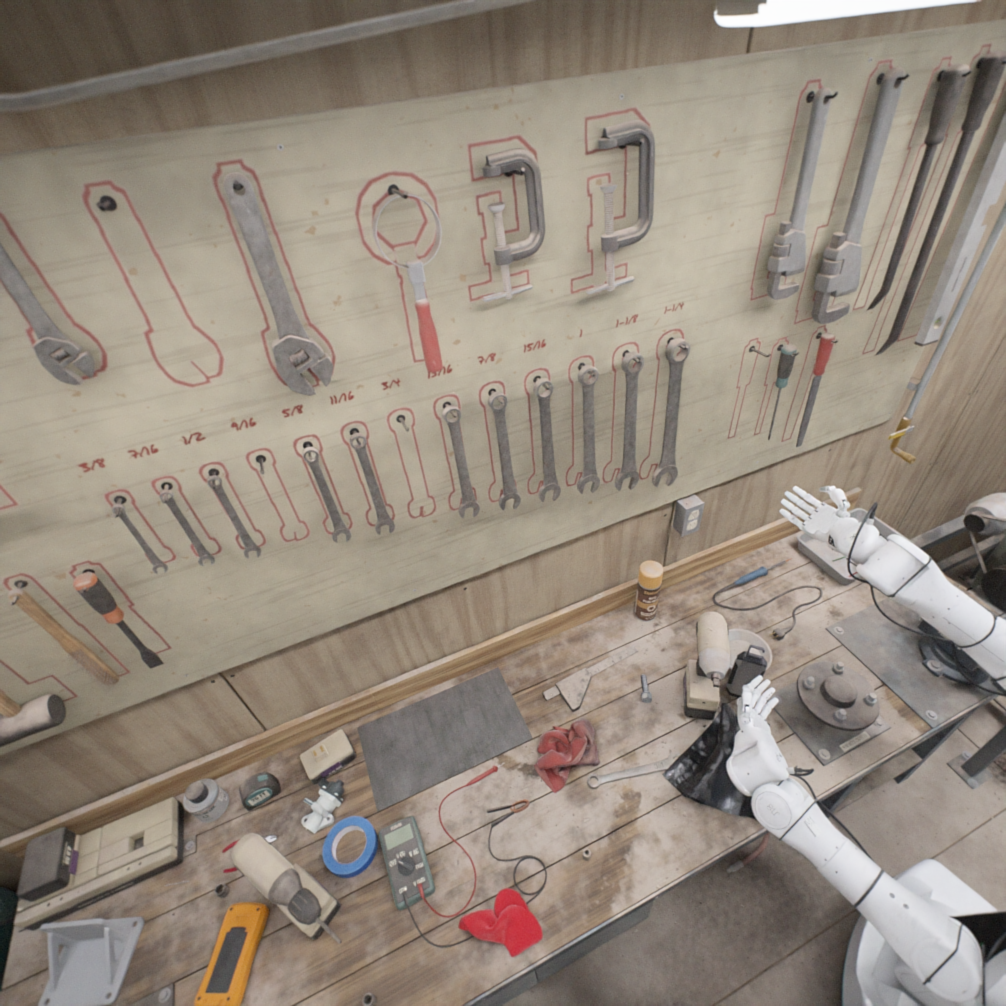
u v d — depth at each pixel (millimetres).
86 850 1258
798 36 910
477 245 883
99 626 1021
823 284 1184
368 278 846
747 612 1679
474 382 1033
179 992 1108
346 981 1102
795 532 1898
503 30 745
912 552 994
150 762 1323
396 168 774
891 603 1658
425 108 745
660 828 1262
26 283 665
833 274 1164
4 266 644
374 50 703
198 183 696
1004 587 1855
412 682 1513
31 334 719
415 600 1360
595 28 787
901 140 1097
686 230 1022
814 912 1854
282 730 1409
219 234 737
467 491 1134
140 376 800
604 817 1287
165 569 964
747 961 1774
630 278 985
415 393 997
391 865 1213
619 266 1010
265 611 1161
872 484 1977
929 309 1396
